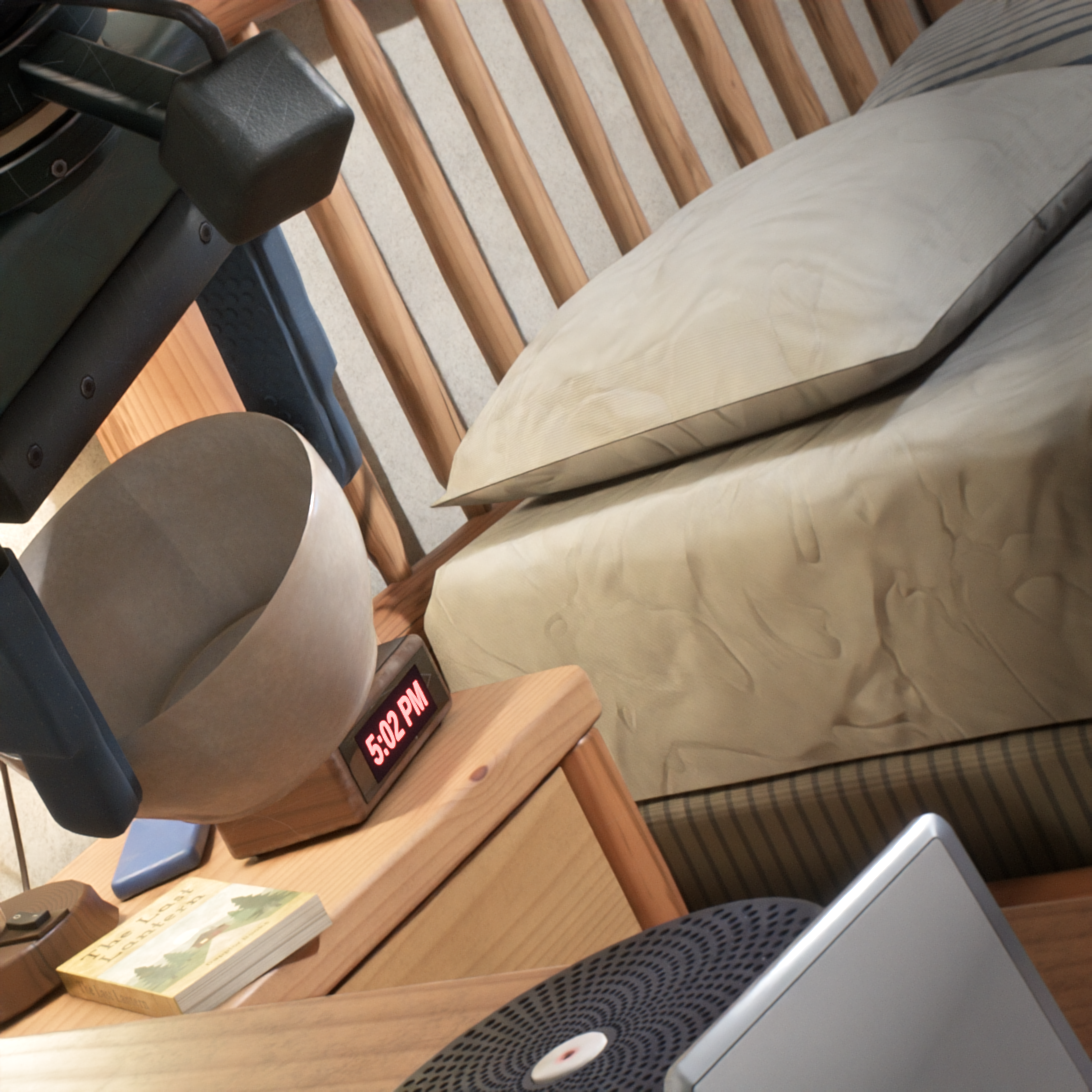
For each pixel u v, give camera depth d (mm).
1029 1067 422
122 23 517
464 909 1622
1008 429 1695
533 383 2020
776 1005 396
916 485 1747
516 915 1655
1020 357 1795
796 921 461
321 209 2210
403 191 2321
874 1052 404
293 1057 631
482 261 2334
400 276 2414
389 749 1692
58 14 458
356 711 564
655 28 2806
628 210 2511
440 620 2066
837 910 409
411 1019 617
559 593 1978
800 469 1819
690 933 489
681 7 2676
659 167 2751
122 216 493
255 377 579
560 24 2685
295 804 1658
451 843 1610
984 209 1938
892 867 418
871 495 1772
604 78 2718
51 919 1655
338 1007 648
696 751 1964
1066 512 1686
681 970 472
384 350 2233
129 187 495
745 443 1952
